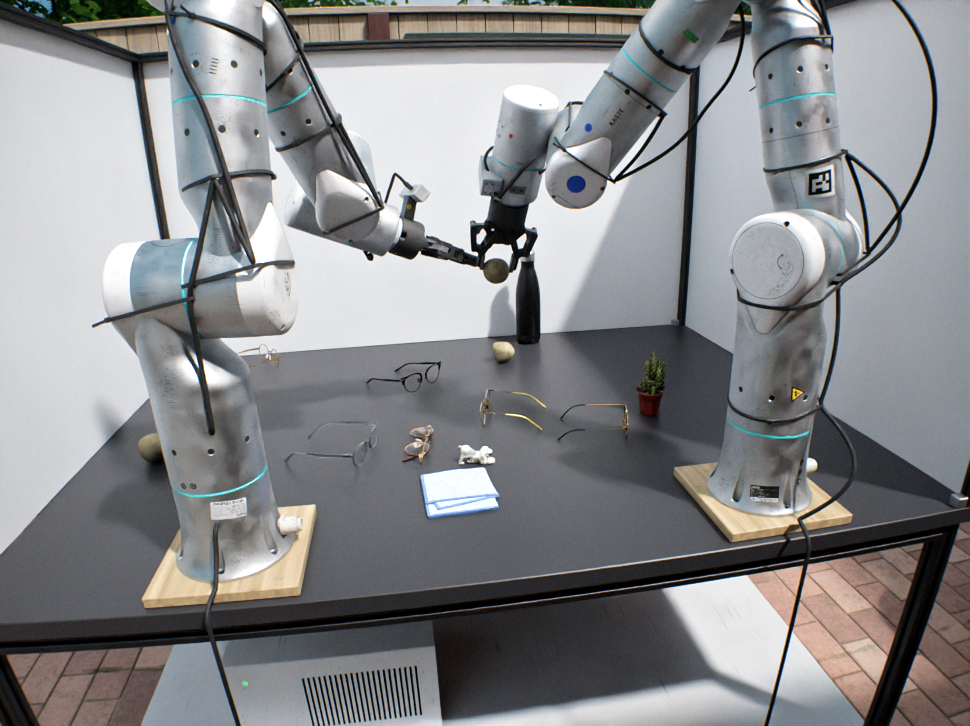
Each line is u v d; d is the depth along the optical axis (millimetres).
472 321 1800
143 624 732
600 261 1792
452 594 779
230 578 763
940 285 918
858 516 874
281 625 780
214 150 632
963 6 797
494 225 1191
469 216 1695
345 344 1770
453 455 1117
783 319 779
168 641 757
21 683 1551
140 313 656
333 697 1121
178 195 1566
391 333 1778
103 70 1273
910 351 996
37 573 803
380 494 995
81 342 1141
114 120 1326
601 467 1055
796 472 857
